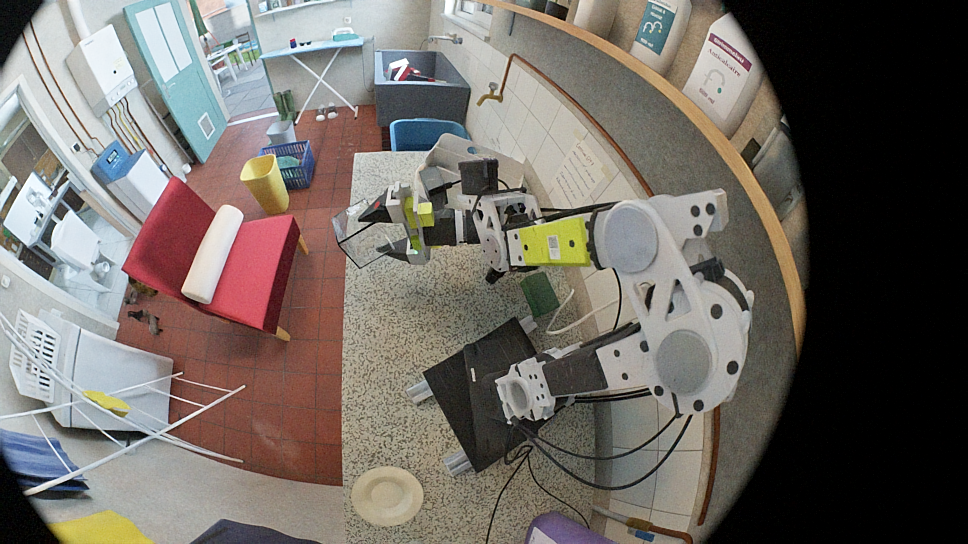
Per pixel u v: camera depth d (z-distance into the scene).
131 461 0.501
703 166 0.146
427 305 0.508
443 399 0.384
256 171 1.632
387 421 0.398
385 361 0.454
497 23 0.683
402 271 0.548
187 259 1.002
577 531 0.160
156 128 1.661
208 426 1.052
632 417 0.279
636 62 0.115
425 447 0.370
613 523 0.171
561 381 0.181
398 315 0.499
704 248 0.071
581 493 0.266
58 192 1.307
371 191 0.669
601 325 0.439
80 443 0.325
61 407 0.277
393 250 0.451
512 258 0.253
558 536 0.173
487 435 0.338
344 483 0.336
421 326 0.487
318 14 1.605
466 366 0.406
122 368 0.764
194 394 1.142
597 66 0.322
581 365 0.155
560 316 0.480
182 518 0.334
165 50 1.195
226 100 3.206
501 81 0.807
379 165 0.723
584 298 0.514
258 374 1.237
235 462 0.961
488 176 0.299
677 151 0.196
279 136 1.859
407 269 0.550
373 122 2.414
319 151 2.178
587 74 0.366
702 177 0.154
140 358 0.917
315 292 1.487
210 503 0.504
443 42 1.453
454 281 0.533
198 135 2.077
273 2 1.329
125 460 0.476
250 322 0.998
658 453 0.171
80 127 0.740
